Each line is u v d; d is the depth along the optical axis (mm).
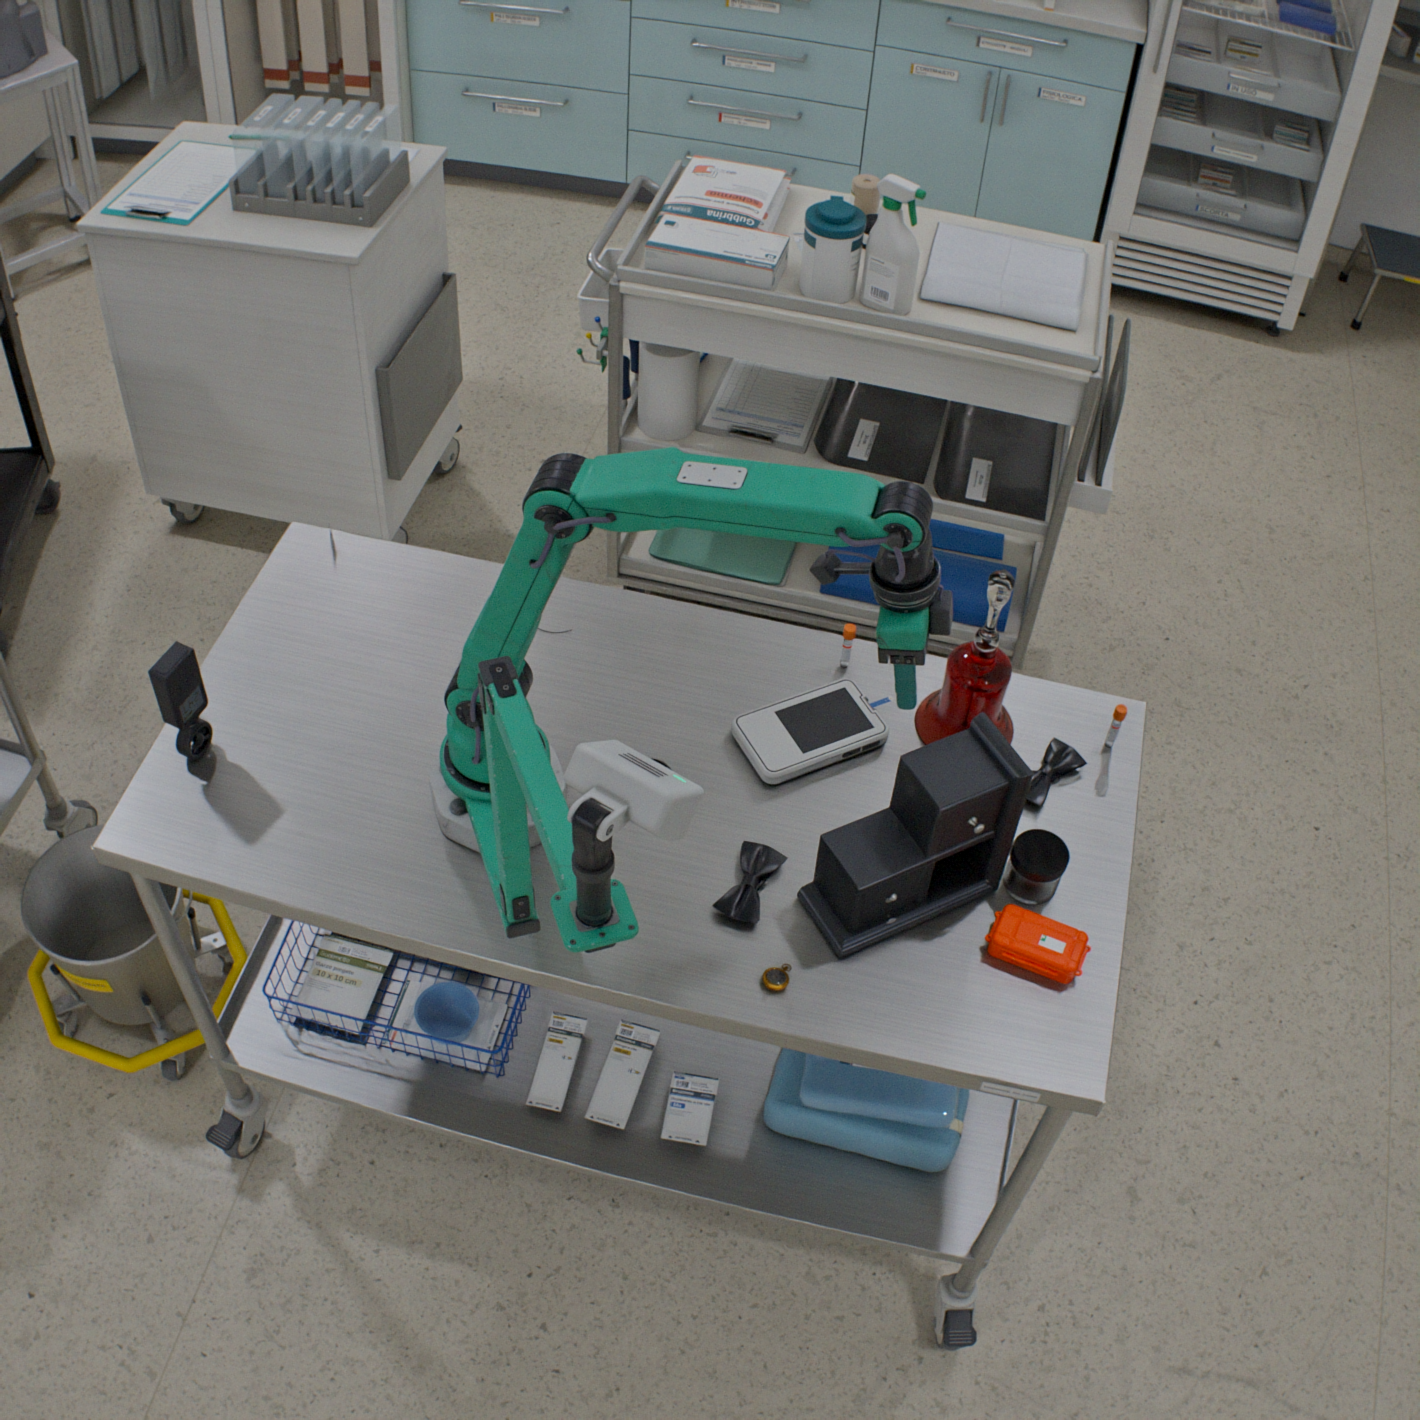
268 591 2214
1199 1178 2615
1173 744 3293
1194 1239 2535
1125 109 4169
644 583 3327
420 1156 2585
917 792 1777
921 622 1505
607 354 2901
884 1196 2270
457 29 4257
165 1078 2644
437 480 3743
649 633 2193
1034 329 2740
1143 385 4159
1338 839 3138
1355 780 3249
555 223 4555
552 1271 2460
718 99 4252
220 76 4449
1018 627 3266
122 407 3902
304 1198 2514
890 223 2612
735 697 2121
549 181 4676
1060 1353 2393
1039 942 1839
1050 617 3531
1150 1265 2501
